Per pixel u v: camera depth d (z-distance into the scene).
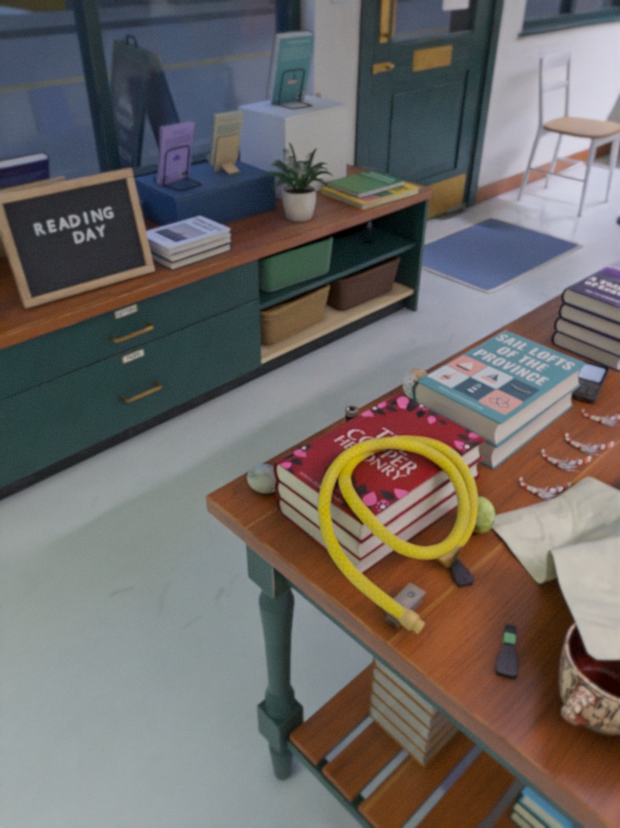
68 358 1.987
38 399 1.976
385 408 1.009
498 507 0.981
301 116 2.558
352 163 3.422
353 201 2.632
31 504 2.090
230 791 1.406
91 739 1.493
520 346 1.179
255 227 2.448
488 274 3.455
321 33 2.959
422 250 2.964
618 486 1.019
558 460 1.056
